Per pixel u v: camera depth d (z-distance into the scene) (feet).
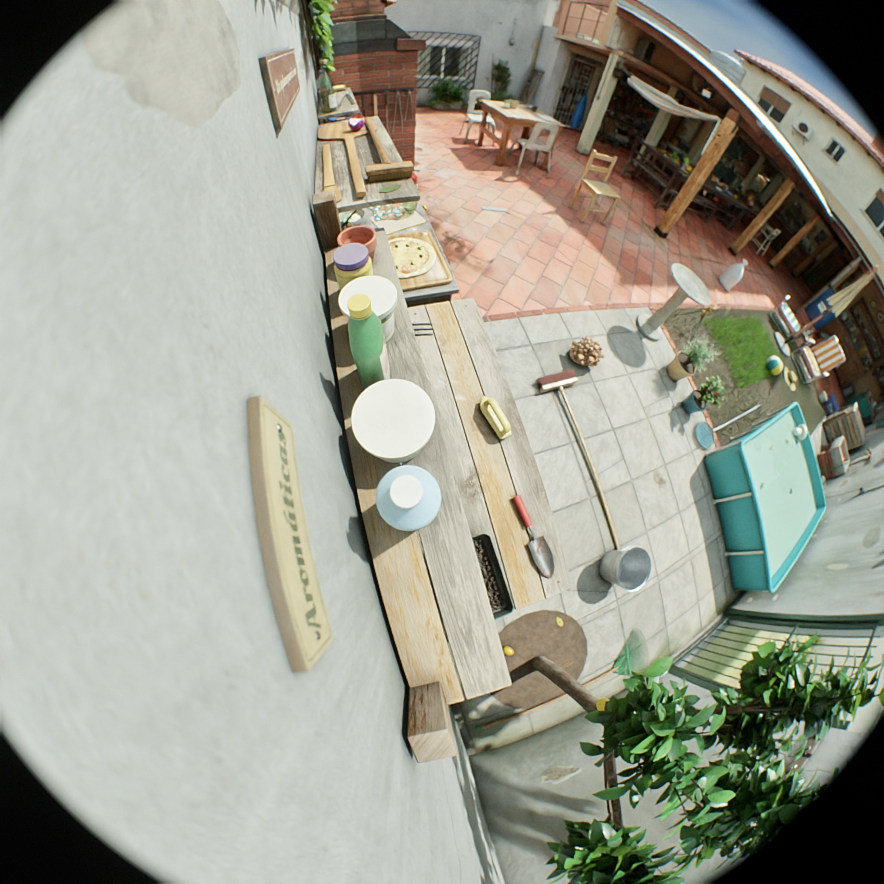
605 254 8.849
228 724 0.231
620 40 4.973
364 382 1.783
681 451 6.506
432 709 1.122
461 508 1.785
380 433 1.558
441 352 3.695
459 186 9.629
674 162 9.710
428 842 0.453
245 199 0.710
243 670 0.333
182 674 0.213
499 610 2.600
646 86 5.965
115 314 0.243
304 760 0.323
